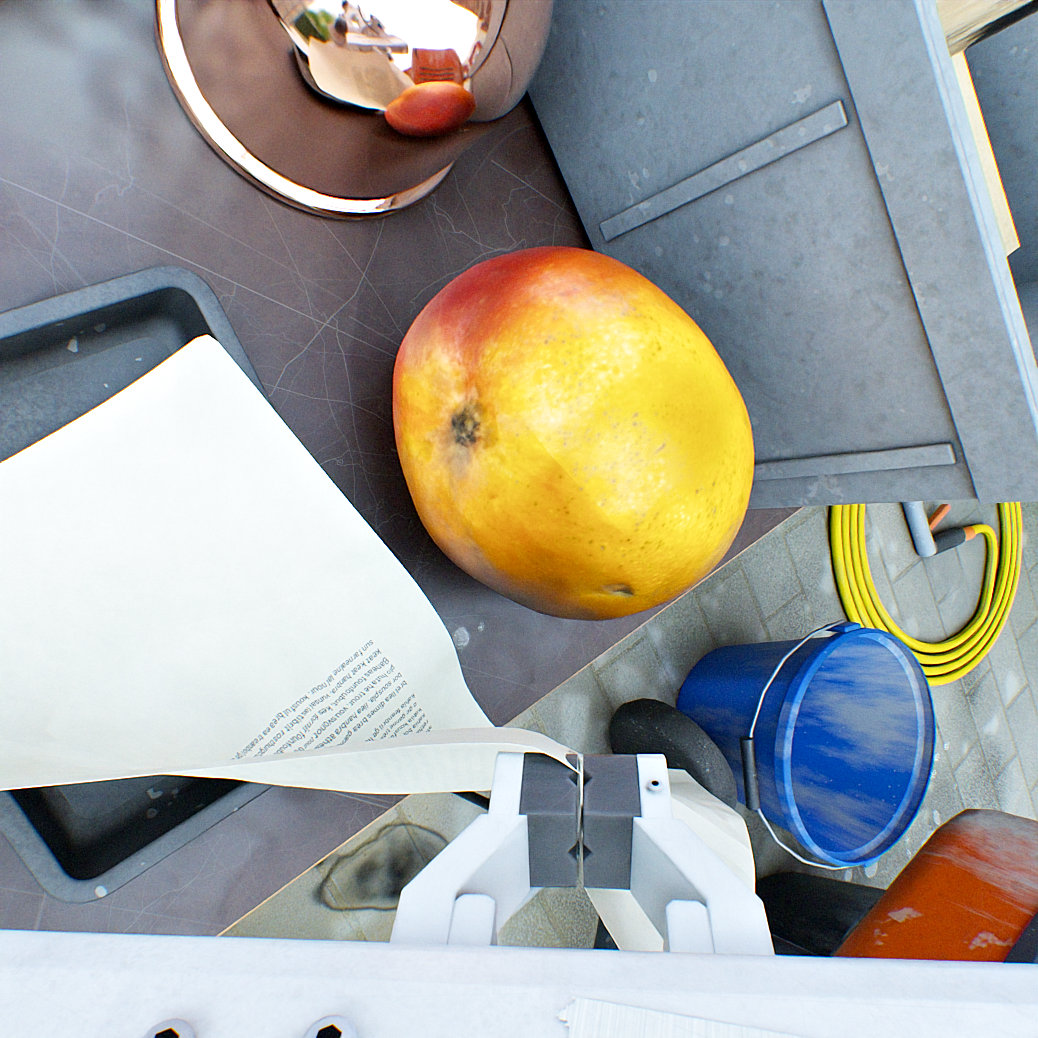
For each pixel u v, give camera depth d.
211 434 0.274
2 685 0.235
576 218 0.376
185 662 0.273
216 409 0.272
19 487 0.253
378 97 0.244
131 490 0.269
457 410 0.259
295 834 0.307
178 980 0.102
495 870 0.131
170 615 0.273
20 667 0.241
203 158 0.289
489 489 0.256
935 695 1.587
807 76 0.263
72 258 0.268
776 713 1.033
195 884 0.288
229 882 0.294
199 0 0.251
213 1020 0.097
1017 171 0.494
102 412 0.265
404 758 0.232
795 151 0.278
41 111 0.263
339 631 0.291
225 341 0.269
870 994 0.098
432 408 0.263
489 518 0.260
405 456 0.279
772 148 0.281
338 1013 0.097
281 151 0.279
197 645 0.276
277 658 0.285
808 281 0.300
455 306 0.264
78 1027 0.097
